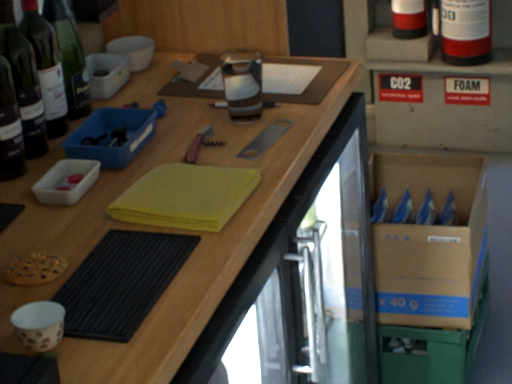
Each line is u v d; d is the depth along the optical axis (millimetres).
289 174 2252
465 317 3122
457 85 4383
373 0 4381
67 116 2540
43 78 2385
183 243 2023
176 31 2819
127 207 2104
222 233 2059
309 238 2235
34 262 1994
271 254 2125
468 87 4375
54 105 2414
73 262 2010
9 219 2142
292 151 2317
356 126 2629
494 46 4420
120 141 2339
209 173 2205
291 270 2247
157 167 2247
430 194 3390
